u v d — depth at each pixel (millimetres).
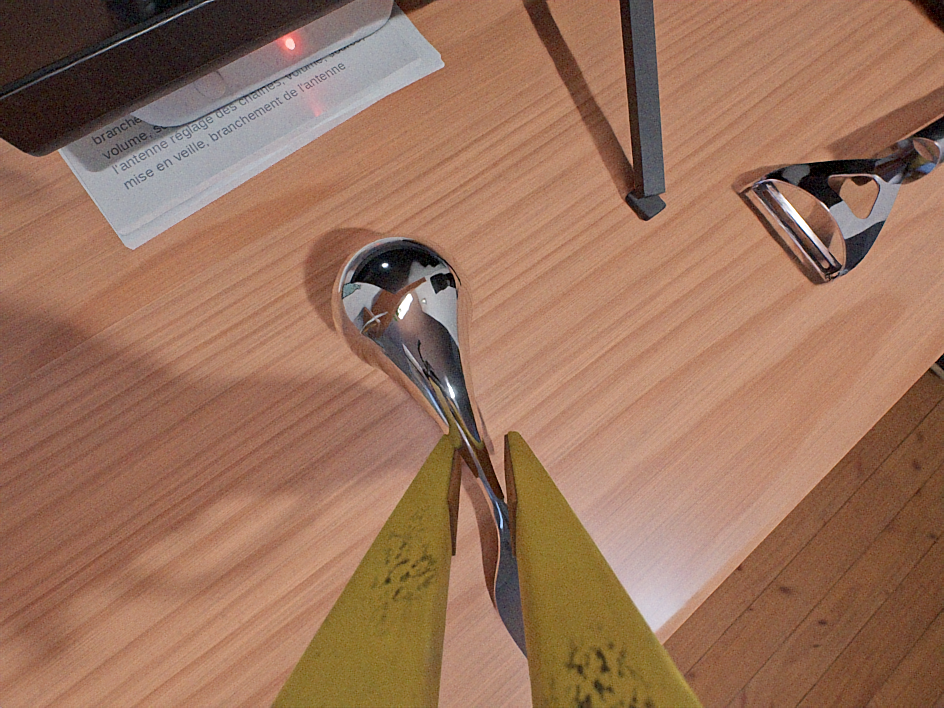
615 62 172
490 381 136
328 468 127
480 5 175
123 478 123
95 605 115
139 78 87
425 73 158
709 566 127
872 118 173
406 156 155
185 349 133
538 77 168
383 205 150
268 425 129
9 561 116
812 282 152
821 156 166
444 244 147
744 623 1041
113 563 117
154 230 139
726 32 179
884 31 185
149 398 129
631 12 133
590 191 156
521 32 173
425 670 52
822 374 144
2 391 127
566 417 135
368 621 57
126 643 113
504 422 133
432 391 96
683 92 170
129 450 125
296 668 51
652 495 131
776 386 142
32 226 140
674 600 124
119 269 138
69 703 109
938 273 157
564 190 156
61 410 126
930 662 1045
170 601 116
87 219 142
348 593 62
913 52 183
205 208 145
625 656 50
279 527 122
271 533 122
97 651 112
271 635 115
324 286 141
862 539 1108
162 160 138
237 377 132
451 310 98
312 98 148
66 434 125
